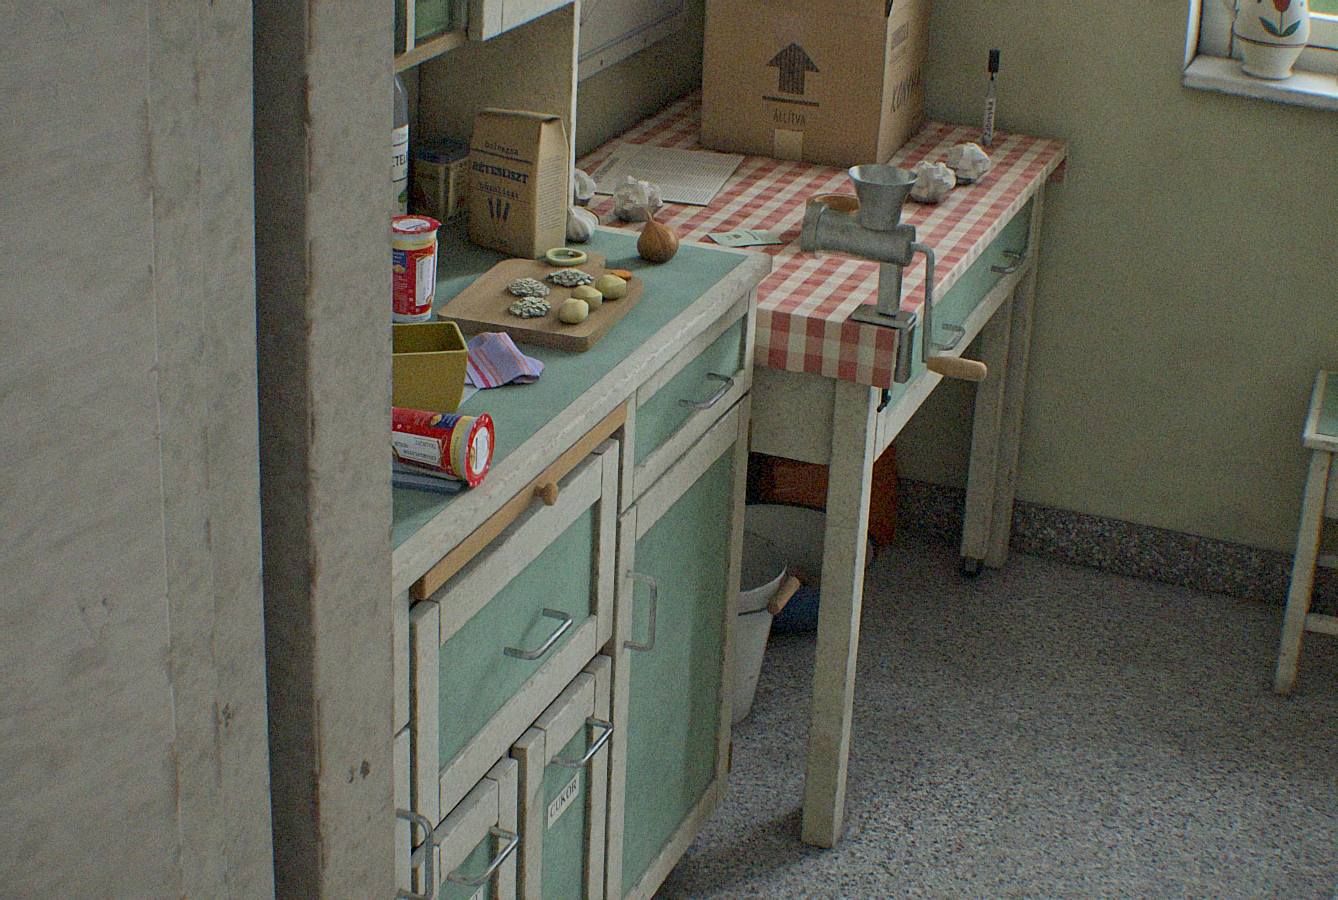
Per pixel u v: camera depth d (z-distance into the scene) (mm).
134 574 460
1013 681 3809
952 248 3345
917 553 4259
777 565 3639
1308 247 3888
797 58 3672
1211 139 3893
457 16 2509
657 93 4014
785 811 3401
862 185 2938
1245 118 3858
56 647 445
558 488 2469
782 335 3058
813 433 3115
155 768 480
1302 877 3271
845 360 3036
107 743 465
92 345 435
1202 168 3916
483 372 2525
